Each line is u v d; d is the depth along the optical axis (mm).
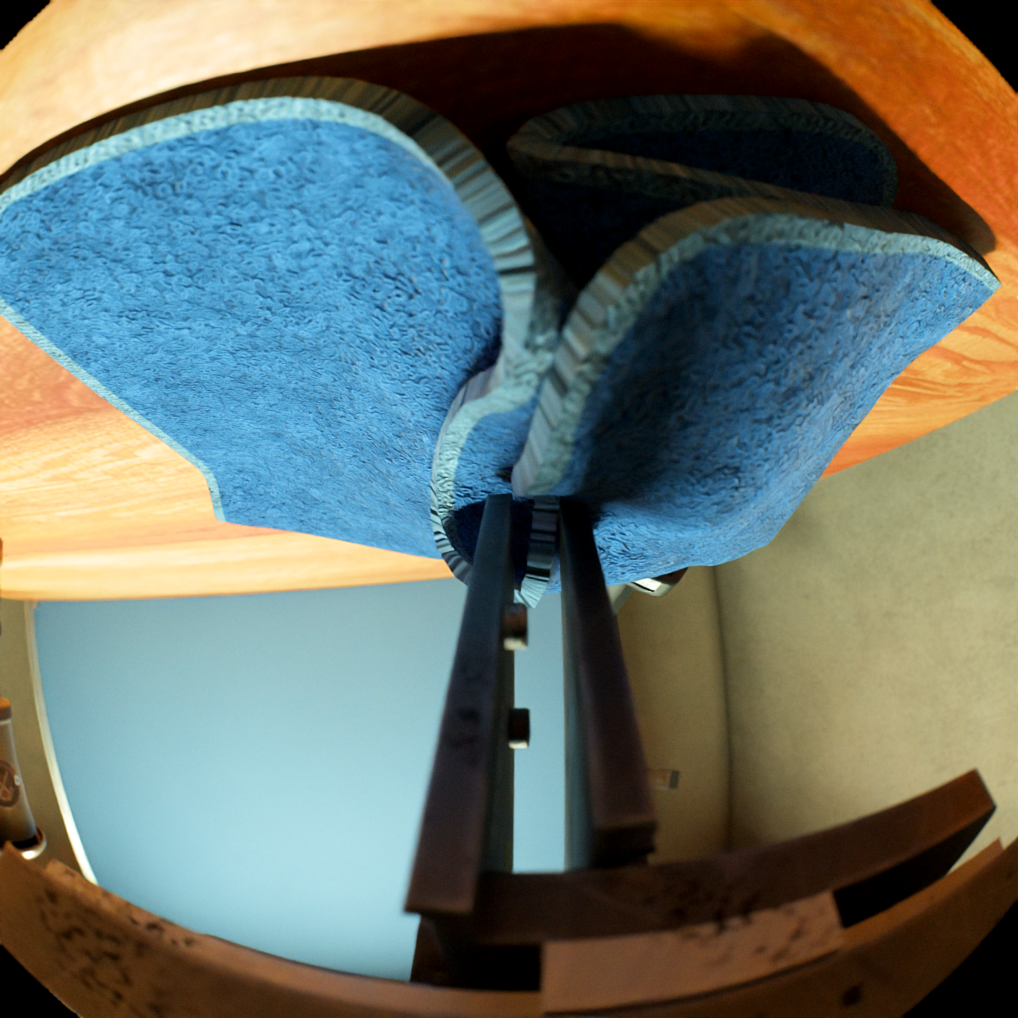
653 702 1395
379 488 151
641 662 1414
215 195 57
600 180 53
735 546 132
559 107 56
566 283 52
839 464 318
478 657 56
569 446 60
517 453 85
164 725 838
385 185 58
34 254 52
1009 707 463
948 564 650
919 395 180
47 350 78
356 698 890
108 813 776
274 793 838
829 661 972
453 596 940
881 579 822
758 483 80
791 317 54
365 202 62
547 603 952
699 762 1373
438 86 51
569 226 60
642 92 53
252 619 898
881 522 820
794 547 1102
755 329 53
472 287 70
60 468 154
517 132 54
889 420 217
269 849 811
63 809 739
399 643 916
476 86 51
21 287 58
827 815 904
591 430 58
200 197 56
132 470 171
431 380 93
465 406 75
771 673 1194
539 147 53
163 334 86
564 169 53
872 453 294
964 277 67
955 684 607
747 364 57
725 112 50
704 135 54
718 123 52
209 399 118
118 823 774
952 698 608
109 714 825
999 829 378
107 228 55
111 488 188
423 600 934
